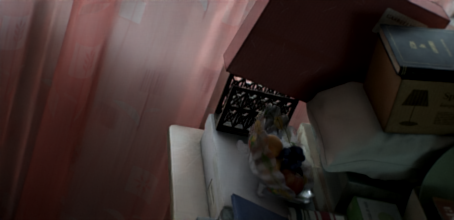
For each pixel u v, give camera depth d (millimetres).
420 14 1682
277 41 1688
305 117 2128
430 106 1565
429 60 1544
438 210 1554
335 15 1663
